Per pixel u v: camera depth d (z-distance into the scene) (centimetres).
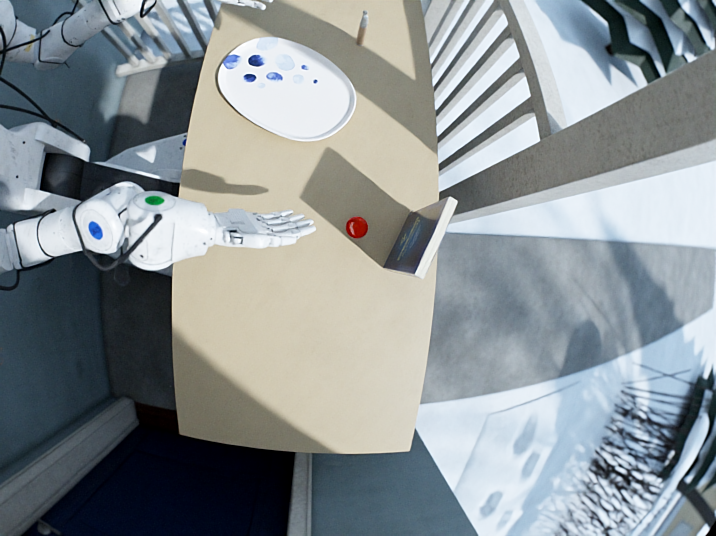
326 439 63.2
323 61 65.2
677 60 74.5
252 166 65.5
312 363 63.9
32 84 71.8
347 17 67.1
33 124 41.3
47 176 51.9
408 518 65.4
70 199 57.0
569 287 151.8
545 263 152.4
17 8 46.3
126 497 73.7
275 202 65.2
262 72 65.6
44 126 43.9
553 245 152.8
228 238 42.0
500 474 139.8
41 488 49.7
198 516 74.8
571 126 35.0
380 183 65.3
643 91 18.2
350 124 65.9
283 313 64.3
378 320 64.3
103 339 134.0
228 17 67.2
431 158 65.6
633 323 150.4
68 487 63.2
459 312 151.5
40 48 39.4
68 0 71.6
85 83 105.4
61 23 37.8
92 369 120.4
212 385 63.7
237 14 67.2
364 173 65.4
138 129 138.1
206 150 65.7
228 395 63.6
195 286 64.5
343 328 64.2
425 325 64.2
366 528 63.0
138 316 134.6
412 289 64.5
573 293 151.6
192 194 65.3
